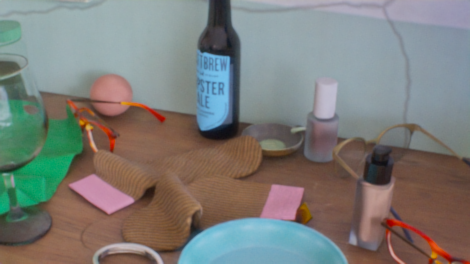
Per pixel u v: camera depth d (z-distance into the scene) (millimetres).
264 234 562
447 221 606
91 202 627
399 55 714
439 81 711
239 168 692
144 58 828
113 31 825
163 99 847
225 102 741
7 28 802
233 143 732
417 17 687
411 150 752
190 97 831
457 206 632
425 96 725
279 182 675
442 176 693
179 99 838
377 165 525
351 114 767
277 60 768
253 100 803
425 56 704
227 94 737
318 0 717
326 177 687
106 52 843
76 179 669
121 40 827
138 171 642
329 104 690
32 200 585
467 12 664
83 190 637
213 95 735
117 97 790
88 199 623
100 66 856
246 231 562
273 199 632
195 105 834
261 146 709
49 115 824
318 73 758
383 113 753
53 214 603
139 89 852
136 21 807
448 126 732
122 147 743
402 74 723
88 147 740
